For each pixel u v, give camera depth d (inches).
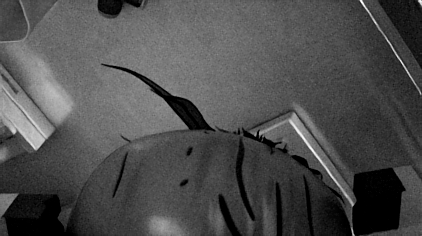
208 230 4.81
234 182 5.06
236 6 20.04
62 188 28.93
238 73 21.17
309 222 4.94
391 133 19.20
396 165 19.61
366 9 17.85
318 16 18.75
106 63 23.88
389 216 4.84
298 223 4.87
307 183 5.24
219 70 21.50
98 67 24.18
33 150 25.99
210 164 5.24
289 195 5.02
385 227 4.86
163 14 21.58
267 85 20.81
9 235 5.50
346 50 18.77
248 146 5.48
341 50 18.86
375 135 19.55
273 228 4.80
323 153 20.71
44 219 5.57
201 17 20.88
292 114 20.56
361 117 19.53
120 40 23.03
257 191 5.00
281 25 19.54
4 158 28.69
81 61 24.47
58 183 28.89
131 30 22.57
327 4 18.43
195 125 6.62
